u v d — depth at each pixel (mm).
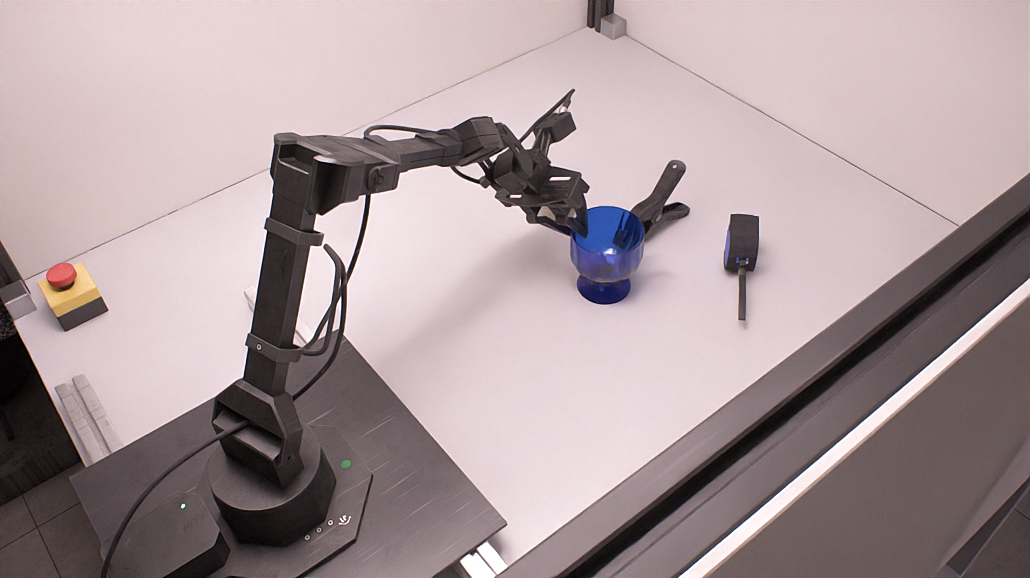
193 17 1291
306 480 943
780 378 354
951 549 922
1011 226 417
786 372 356
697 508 315
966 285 398
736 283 1305
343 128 1588
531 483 1078
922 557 760
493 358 1219
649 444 1112
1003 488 902
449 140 1032
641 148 1541
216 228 1428
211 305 1307
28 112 1217
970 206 1344
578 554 303
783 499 315
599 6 1774
